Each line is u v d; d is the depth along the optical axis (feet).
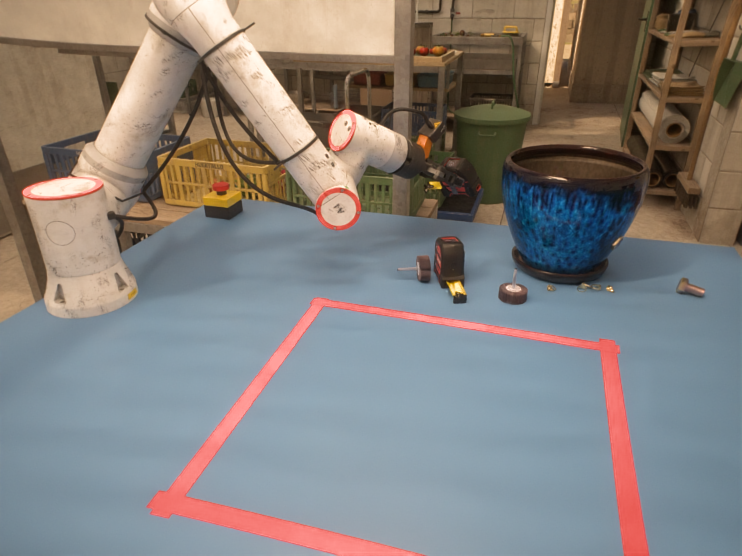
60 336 3.008
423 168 3.706
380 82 12.447
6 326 3.101
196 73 21.769
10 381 2.670
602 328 3.076
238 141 6.807
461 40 16.653
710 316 3.196
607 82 22.287
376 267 3.754
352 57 4.546
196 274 3.660
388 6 4.319
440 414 2.444
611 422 2.409
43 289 6.764
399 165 3.591
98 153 3.334
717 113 10.079
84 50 5.285
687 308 3.275
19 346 2.927
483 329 3.057
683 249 4.018
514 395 2.562
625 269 3.730
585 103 22.615
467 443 2.290
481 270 3.714
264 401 2.522
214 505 2.019
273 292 3.438
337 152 3.412
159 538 1.905
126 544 1.888
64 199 2.934
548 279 3.525
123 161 3.364
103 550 1.872
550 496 2.058
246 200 4.973
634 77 15.642
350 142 3.314
